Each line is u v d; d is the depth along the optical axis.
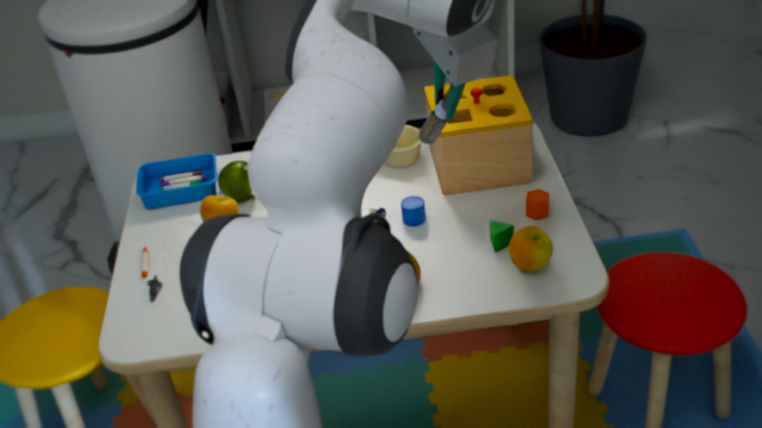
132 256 1.570
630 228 2.306
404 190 1.653
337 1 0.928
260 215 1.632
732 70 2.896
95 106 2.017
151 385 1.445
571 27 2.716
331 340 0.756
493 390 1.907
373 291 0.732
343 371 1.991
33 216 2.601
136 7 1.964
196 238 0.804
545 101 2.851
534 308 1.377
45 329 1.756
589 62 2.478
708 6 3.279
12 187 2.736
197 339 1.387
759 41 3.033
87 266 2.389
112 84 1.973
